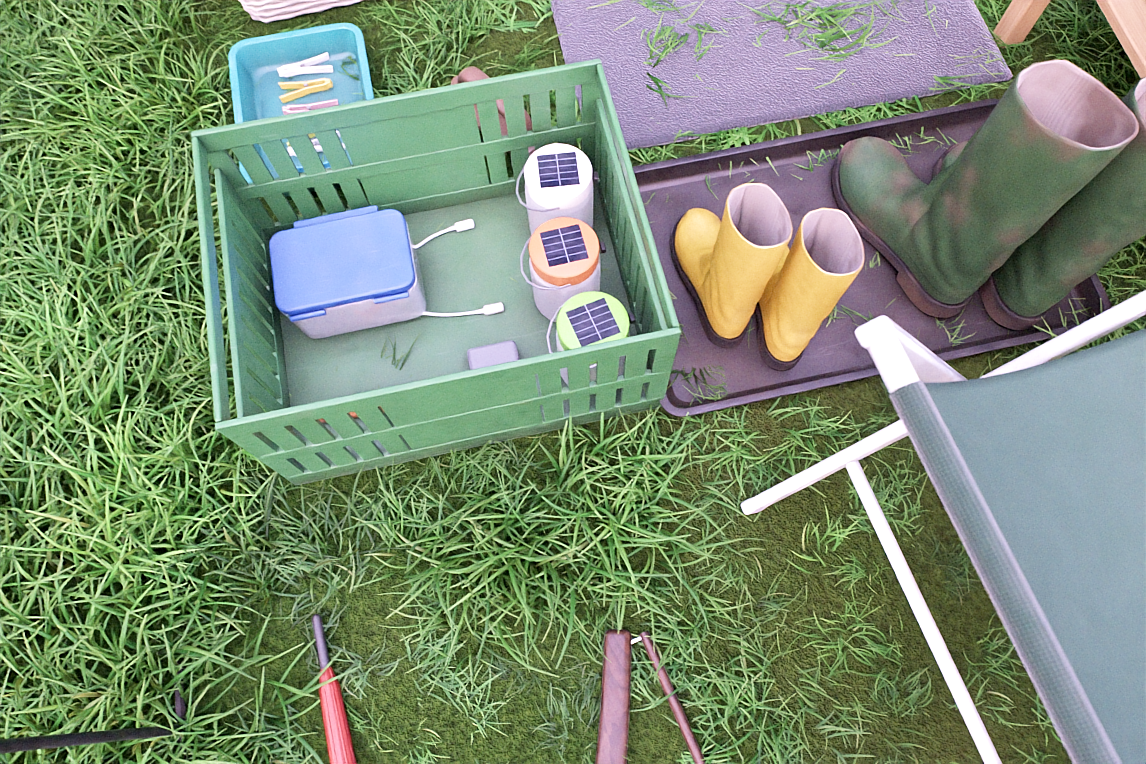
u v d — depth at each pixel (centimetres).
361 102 86.9
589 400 90.6
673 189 108.6
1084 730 43.3
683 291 103.5
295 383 98.8
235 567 90.7
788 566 91.5
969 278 93.4
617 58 115.4
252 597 87.3
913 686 87.8
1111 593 52.7
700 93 113.4
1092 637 49.7
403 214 106.6
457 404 82.7
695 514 91.1
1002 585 46.0
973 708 74.6
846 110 112.7
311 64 114.8
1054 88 77.6
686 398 98.7
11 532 91.2
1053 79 76.9
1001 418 56.1
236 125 85.8
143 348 97.5
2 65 115.0
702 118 111.8
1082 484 56.2
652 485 93.5
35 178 104.3
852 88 113.6
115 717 82.8
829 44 116.4
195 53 109.7
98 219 100.4
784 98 112.9
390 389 75.9
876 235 104.0
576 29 116.9
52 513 90.7
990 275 95.1
